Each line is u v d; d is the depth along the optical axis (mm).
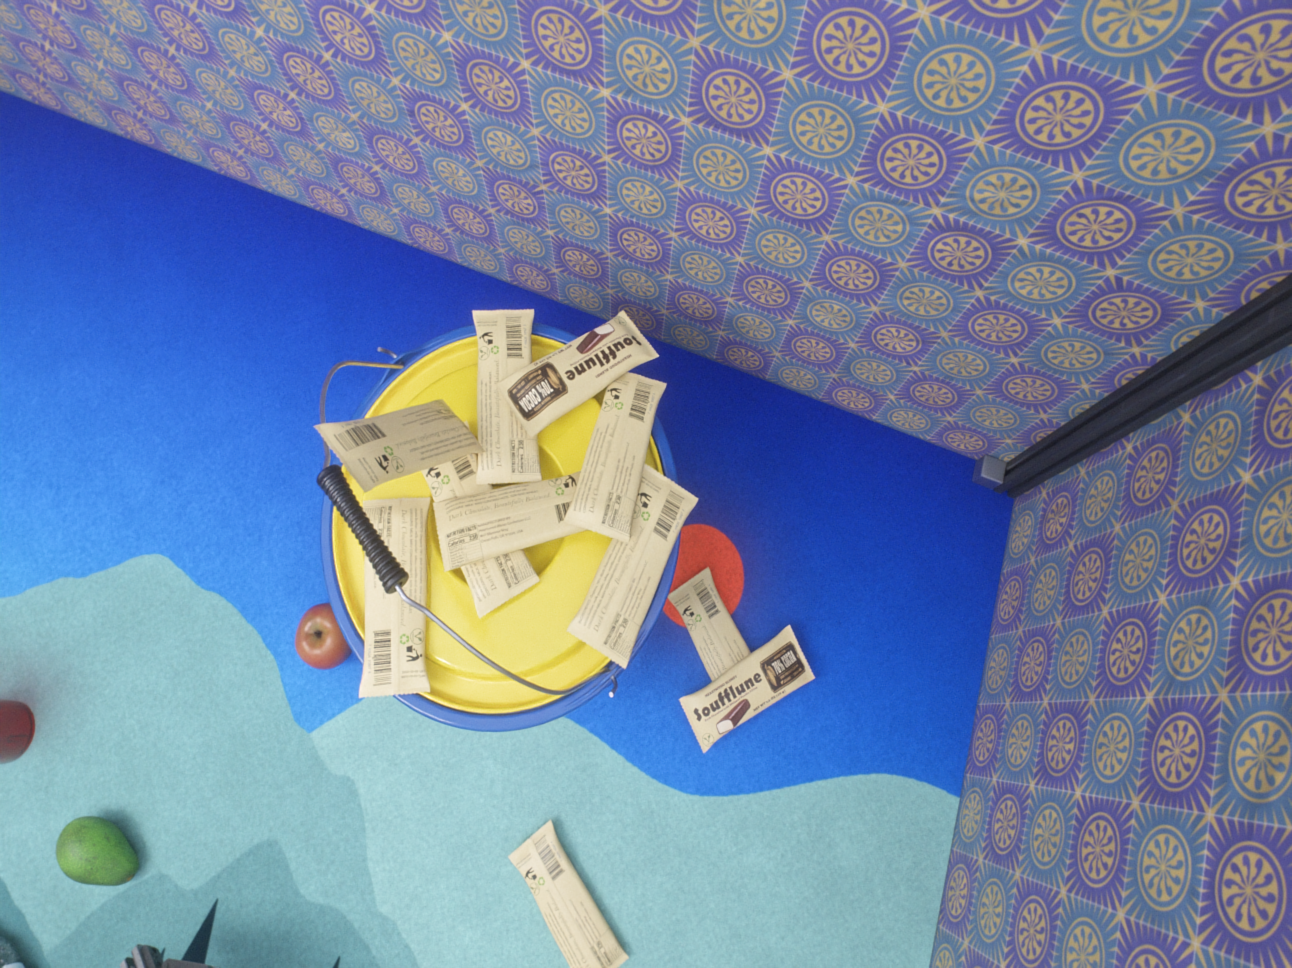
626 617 662
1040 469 864
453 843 853
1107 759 634
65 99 1017
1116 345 678
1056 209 570
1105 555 722
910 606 923
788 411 978
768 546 937
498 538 652
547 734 882
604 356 718
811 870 853
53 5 827
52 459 947
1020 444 893
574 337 748
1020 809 742
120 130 1038
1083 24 444
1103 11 433
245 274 1009
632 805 866
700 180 689
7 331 985
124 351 981
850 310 781
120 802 857
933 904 848
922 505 953
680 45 564
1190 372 628
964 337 750
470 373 727
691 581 913
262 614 908
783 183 653
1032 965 655
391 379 735
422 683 652
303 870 844
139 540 925
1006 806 769
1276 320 546
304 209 1033
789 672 870
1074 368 729
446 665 666
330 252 1018
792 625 916
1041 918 661
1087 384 744
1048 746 726
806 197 657
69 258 1010
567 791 868
